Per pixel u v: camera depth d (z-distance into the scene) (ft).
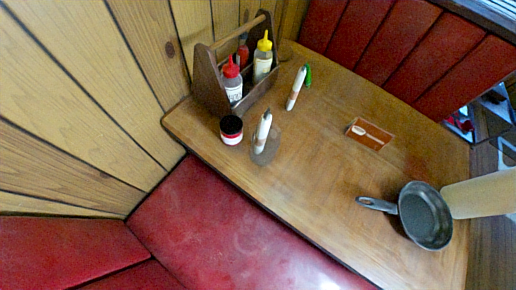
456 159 1.824
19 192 1.011
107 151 1.552
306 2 3.239
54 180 1.213
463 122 4.677
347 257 1.329
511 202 0.997
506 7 4.285
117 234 1.799
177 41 1.529
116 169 1.774
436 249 1.231
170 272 1.999
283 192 1.588
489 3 4.552
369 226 1.451
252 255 2.141
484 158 4.687
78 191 1.472
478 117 5.625
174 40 1.495
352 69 3.636
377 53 3.050
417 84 2.910
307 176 1.667
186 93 2.084
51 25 0.750
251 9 2.080
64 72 0.927
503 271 3.072
